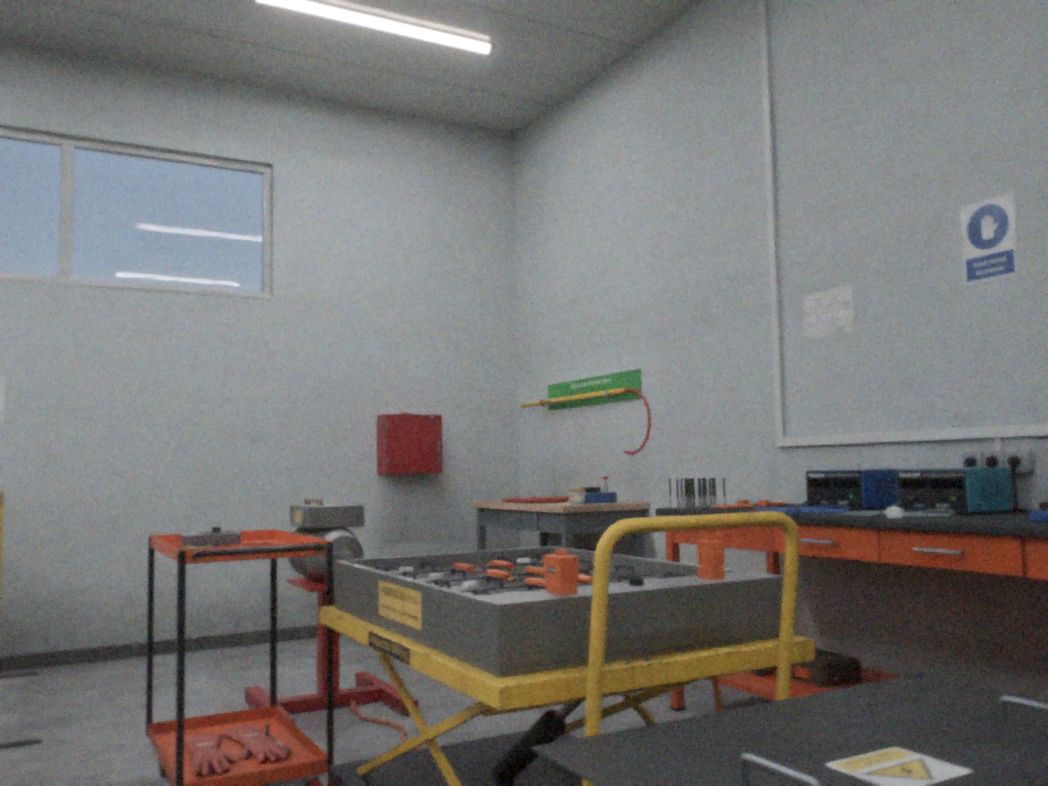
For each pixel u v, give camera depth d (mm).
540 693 1787
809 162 4248
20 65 5286
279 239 5950
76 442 5282
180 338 5604
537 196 6535
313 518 4029
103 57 5491
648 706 4043
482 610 1885
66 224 5386
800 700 1765
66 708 4199
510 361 6720
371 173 6297
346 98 6159
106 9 4928
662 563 2594
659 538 5196
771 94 4477
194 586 5537
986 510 3161
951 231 3584
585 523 5101
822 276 4164
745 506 3941
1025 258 3315
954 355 3561
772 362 4433
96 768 3326
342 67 5687
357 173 6247
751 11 4614
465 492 6464
